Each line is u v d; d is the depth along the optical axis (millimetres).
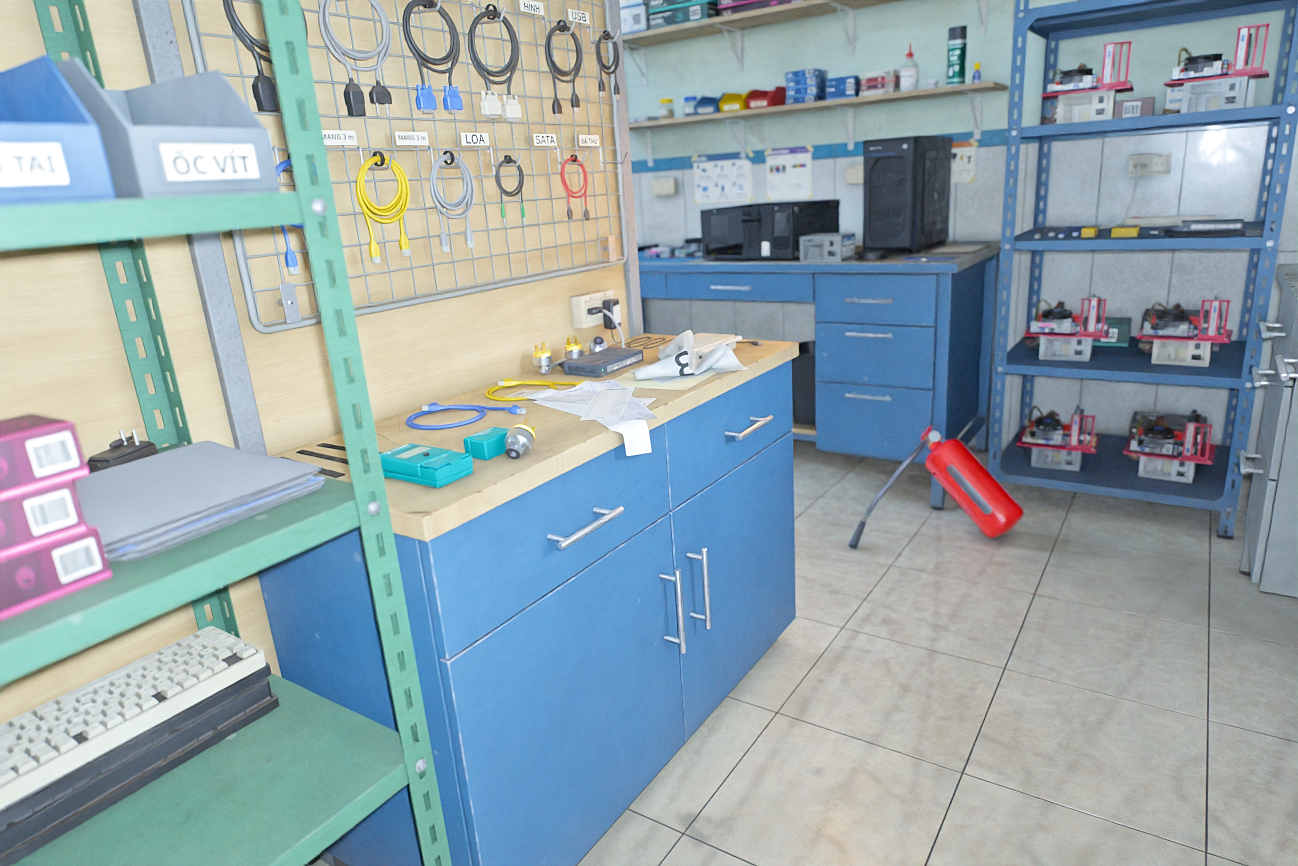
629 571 1374
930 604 2200
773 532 1862
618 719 1396
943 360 2643
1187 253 2805
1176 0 2376
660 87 3728
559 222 1749
